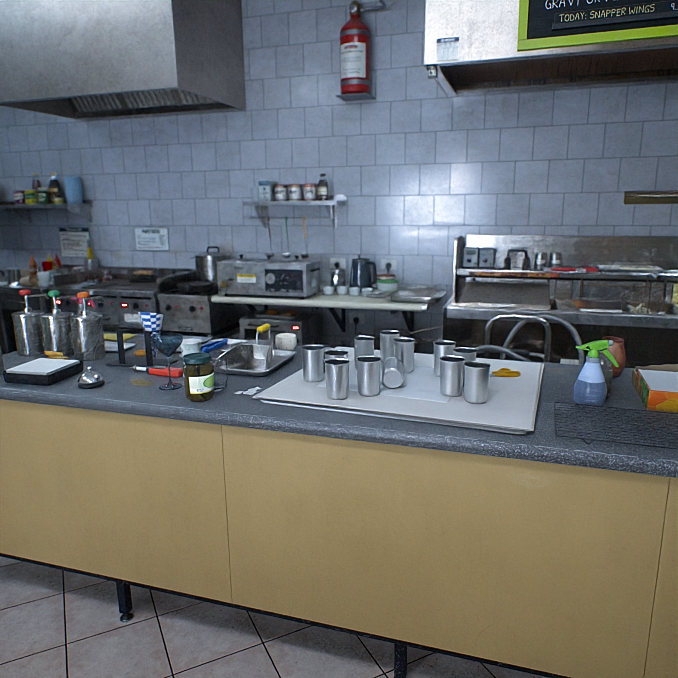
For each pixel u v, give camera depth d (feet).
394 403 5.516
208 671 6.067
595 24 6.035
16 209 15.619
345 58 11.897
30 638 6.560
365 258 12.820
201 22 11.477
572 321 9.976
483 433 4.915
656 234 11.496
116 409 5.844
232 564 5.940
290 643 6.446
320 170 13.287
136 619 6.846
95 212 15.402
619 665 4.905
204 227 14.515
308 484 5.449
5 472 6.659
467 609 5.228
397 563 5.344
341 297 12.071
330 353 6.083
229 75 12.657
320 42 12.655
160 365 7.083
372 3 12.155
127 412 5.819
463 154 12.267
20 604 7.134
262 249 14.165
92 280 14.265
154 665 6.154
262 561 5.815
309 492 5.465
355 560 5.476
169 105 13.714
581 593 4.866
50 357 7.209
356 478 5.278
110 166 14.952
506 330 10.390
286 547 5.687
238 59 12.998
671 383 5.722
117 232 15.331
